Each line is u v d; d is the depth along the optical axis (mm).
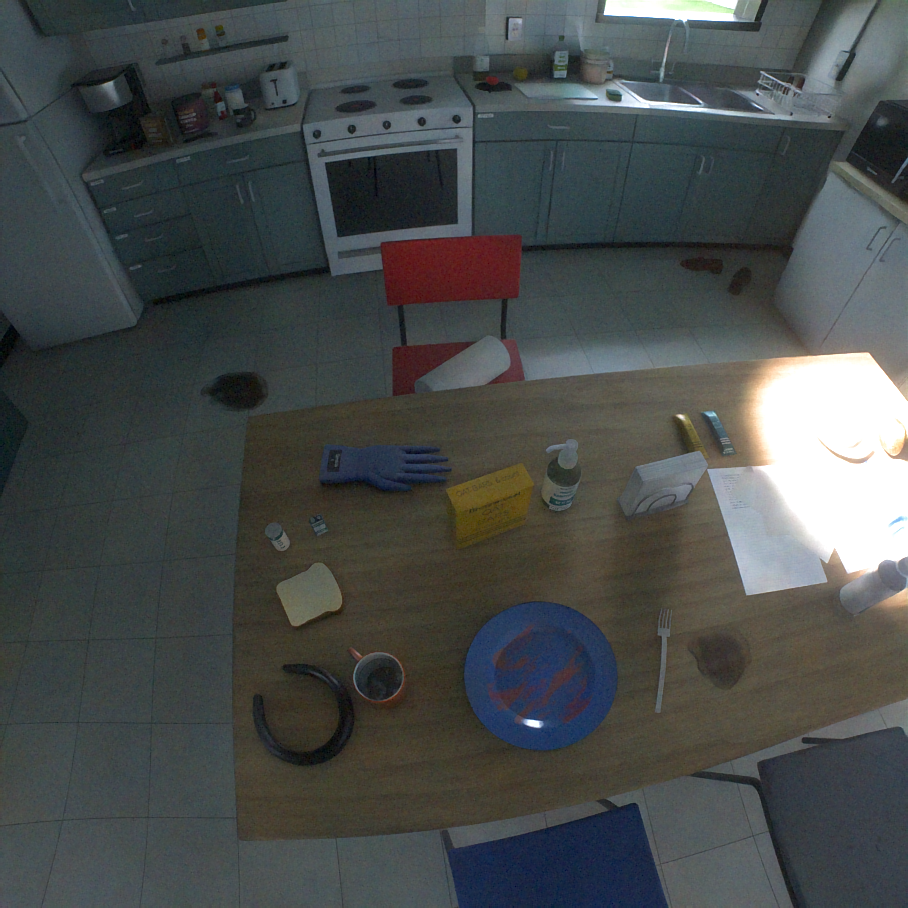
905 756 927
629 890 827
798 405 1173
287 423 1167
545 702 806
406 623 899
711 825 1223
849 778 911
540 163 2293
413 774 747
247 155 2028
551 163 2258
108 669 1523
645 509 1006
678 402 1180
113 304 2376
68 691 1466
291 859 1209
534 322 2466
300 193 2252
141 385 2312
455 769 751
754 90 2408
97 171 1889
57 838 1205
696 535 979
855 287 1938
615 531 992
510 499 900
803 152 2273
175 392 2271
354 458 1078
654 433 1128
